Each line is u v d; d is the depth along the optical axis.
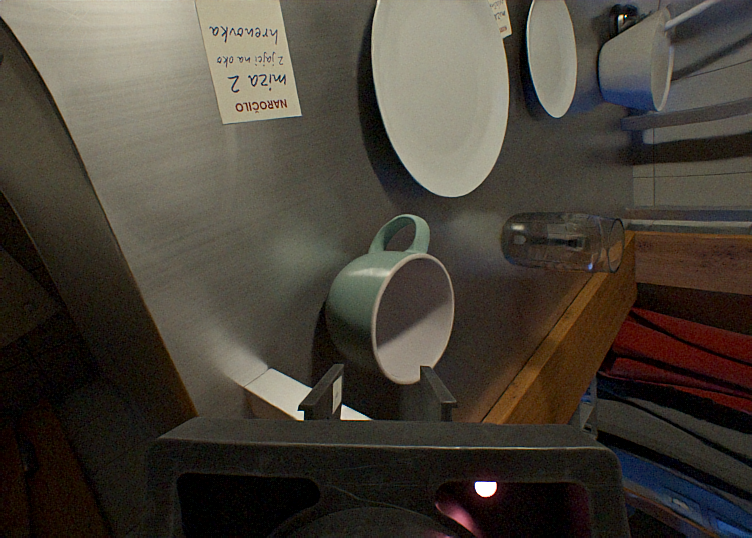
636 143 1.148
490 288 0.635
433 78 0.481
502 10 0.593
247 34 0.325
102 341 0.699
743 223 1.058
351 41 0.401
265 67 0.339
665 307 1.270
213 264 0.322
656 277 1.122
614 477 0.083
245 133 0.332
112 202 0.270
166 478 0.088
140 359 0.490
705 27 0.978
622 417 1.411
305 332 0.391
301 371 0.392
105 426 0.893
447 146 0.512
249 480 0.100
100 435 0.867
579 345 0.860
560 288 0.837
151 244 0.290
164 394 0.475
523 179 0.681
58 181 0.401
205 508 0.099
